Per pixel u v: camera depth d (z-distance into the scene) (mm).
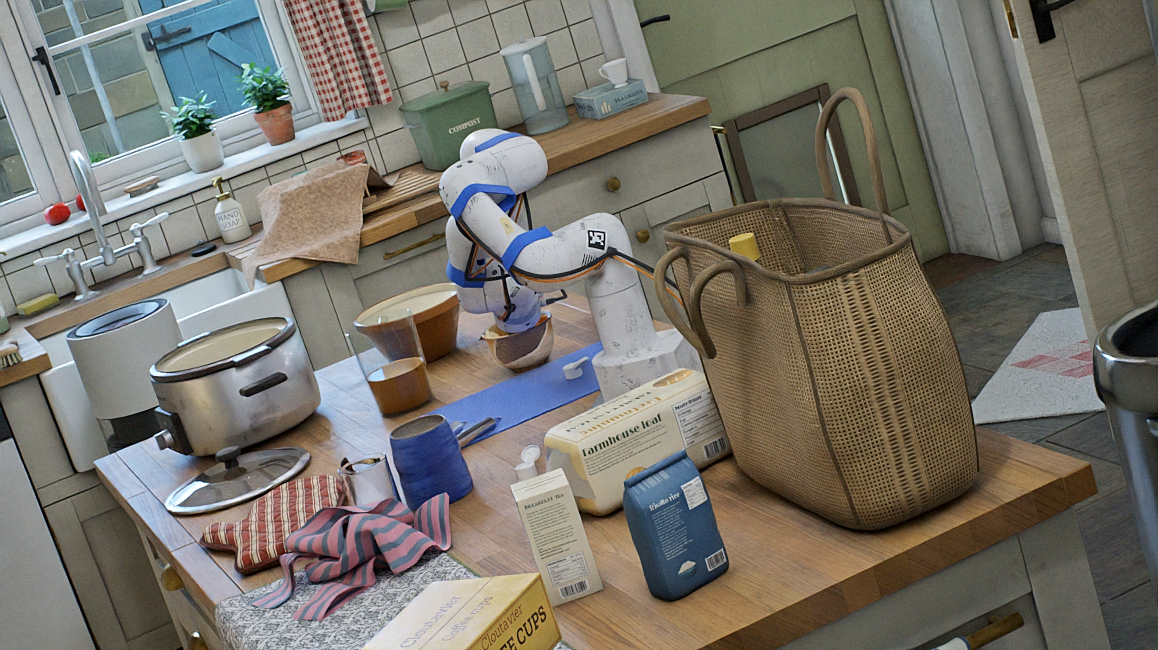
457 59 5850
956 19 6392
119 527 5084
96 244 5556
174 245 5631
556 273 3047
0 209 5646
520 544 2807
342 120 5825
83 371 4742
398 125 5813
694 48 6393
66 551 5037
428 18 5805
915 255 2455
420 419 3103
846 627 2415
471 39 5857
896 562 2414
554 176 5366
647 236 5445
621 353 3129
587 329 3711
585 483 2784
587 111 5696
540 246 3050
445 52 5835
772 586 2433
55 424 5045
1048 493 2477
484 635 2332
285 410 3618
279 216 5226
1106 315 4833
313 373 3711
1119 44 4753
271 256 5179
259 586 2960
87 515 5044
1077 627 2532
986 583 2477
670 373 2919
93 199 5231
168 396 3613
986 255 6635
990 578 2478
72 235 5516
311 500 3170
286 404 3619
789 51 6520
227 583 3012
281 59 5863
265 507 3205
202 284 5476
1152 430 3584
